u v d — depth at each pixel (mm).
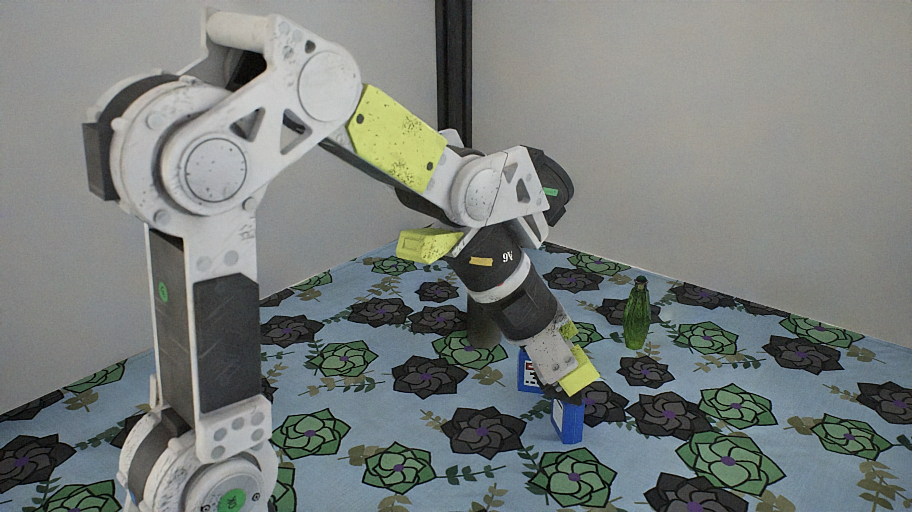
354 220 1005
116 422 682
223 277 370
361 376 749
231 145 339
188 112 332
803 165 799
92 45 670
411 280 958
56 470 621
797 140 794
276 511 574
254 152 351
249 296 383
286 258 926
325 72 364
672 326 838
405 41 989
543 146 1021
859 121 747
